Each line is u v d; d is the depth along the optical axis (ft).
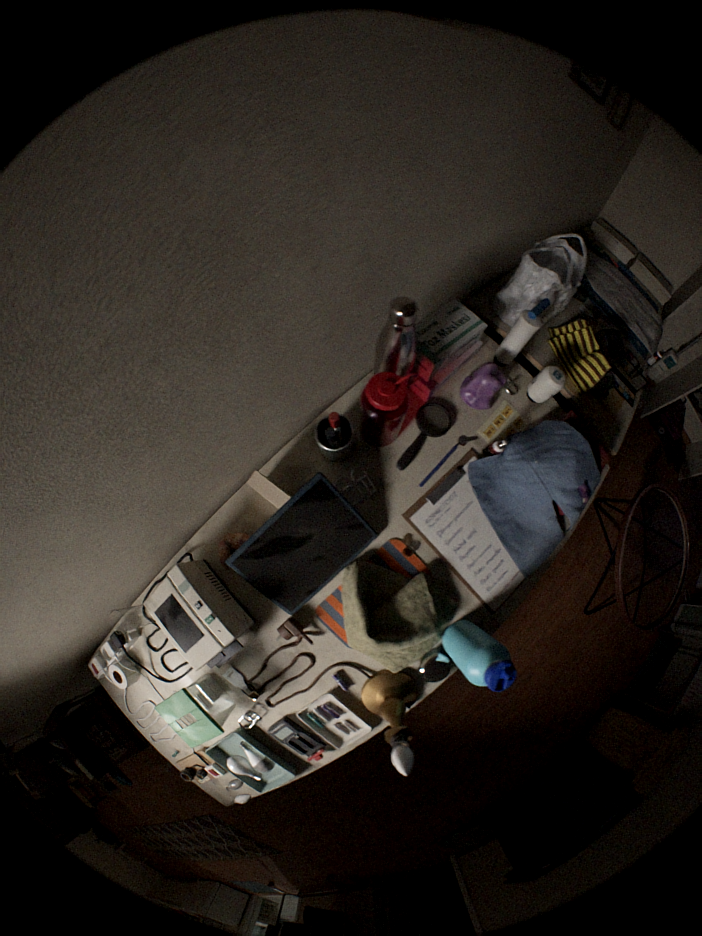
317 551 1.907
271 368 1.432
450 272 1.889
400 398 1.569
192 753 1.647
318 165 0.581
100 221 0.304
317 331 1.461
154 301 0.651
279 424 1.991
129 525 1.366
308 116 0.366
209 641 1.538
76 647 1.537
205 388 1.165
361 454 2.200
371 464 2.186
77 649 1.570
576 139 0.697
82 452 0.793
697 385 3.005
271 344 1.279
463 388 2.198
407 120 0.494
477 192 1.127
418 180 0.861
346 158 0.600
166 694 1.798
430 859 2.764
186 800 3.187
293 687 1.868
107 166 0.179
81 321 0.482
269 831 3.107
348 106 0.369
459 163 0.833
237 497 2.137
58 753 1.423
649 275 2.611
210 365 1.083
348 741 1.733
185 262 0.624
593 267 2.758
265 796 3.439
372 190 0.810
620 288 2.712
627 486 4.680
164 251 0.537
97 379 0.670
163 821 2.752
